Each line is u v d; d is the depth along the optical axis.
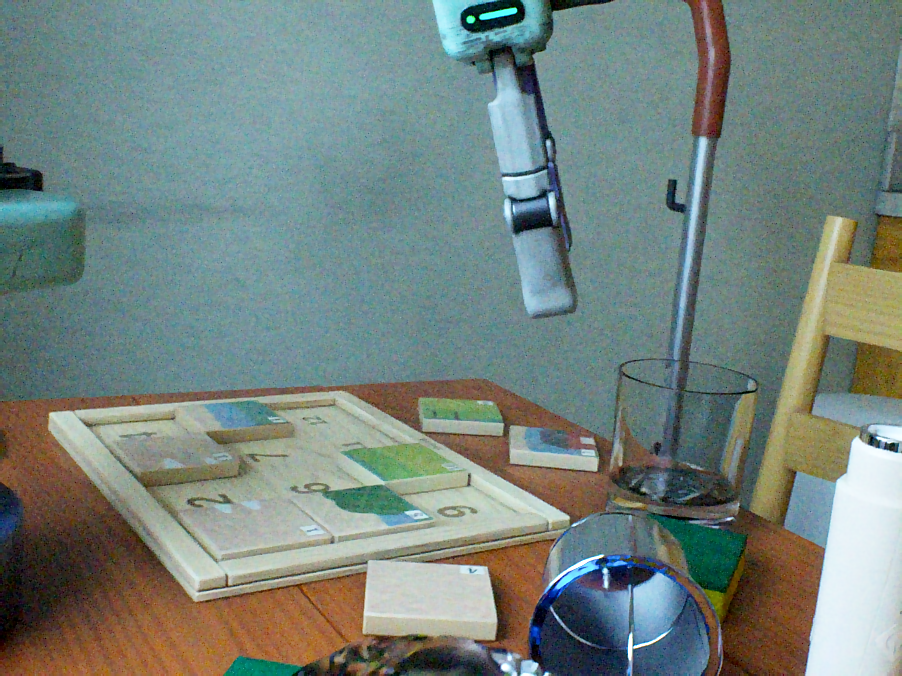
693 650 0.472
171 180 1.293
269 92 1.327
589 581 0.516
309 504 0.624
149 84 1.258
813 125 1.768
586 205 1.587
